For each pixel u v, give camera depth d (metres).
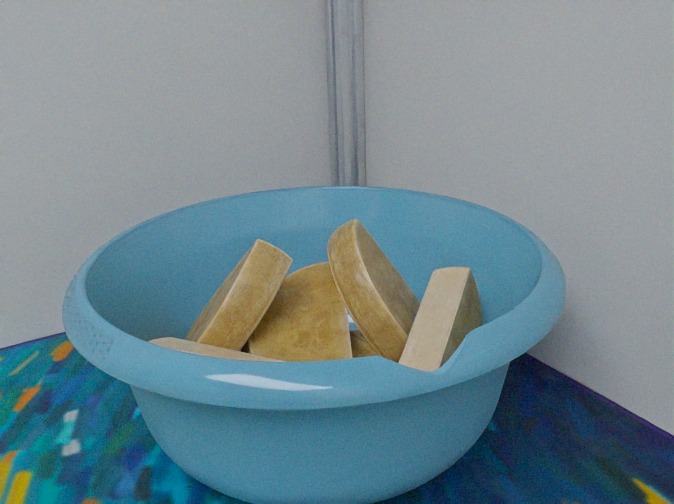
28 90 0.504
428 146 0.571
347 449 0.301
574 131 0.428
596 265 0.436
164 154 0.580
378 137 0.640
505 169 0.493
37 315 0.562
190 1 0.551
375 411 0.291
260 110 0.619
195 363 0.269
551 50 0.430
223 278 0.515
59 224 0.549
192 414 0.306
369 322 0.406
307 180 0.672
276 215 0.533
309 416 0.287
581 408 0.444
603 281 0.434
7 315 0.548
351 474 0.312
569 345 0.474
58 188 0.539
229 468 0.318
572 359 0.475
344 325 0.401
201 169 0.604
